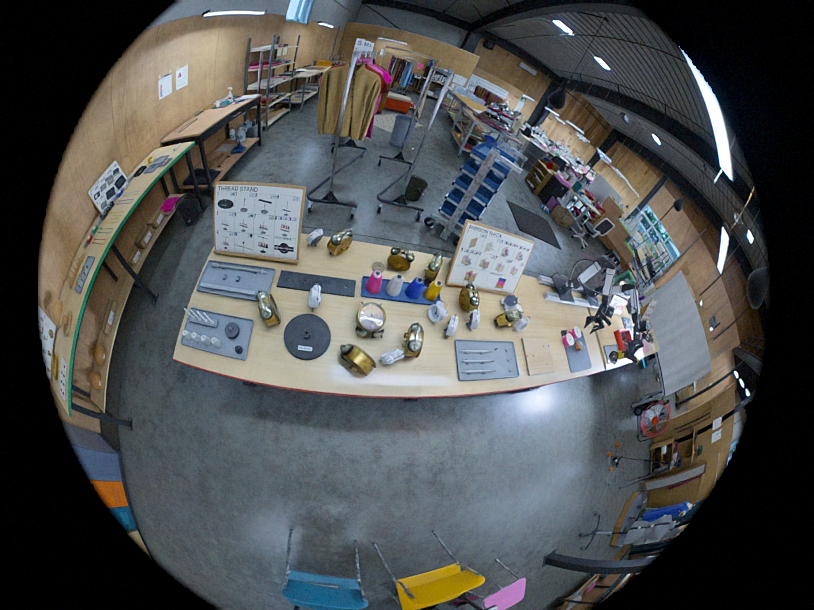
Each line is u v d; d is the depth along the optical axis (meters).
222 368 0.619
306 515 0.920
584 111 8.153
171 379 1.024
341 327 0.852
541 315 1.226
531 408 1.812
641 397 2.411
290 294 0.852
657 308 2.129
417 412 1.557
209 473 0.812
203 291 0.710
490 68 7.464
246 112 2.557
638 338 0.912
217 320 0.682
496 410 1.721
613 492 1.332
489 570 0.801
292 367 0.718
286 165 2.573
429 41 5.535
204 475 0.782
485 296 1.155
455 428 1.558
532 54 6.045
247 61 1.708
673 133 2.174
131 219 1.016
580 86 5.871
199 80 1.088
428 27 5.737
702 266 3.898
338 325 0.852
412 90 7.701
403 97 4.770
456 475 1.349
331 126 1.617
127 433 0.527
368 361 0.716
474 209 2.182
